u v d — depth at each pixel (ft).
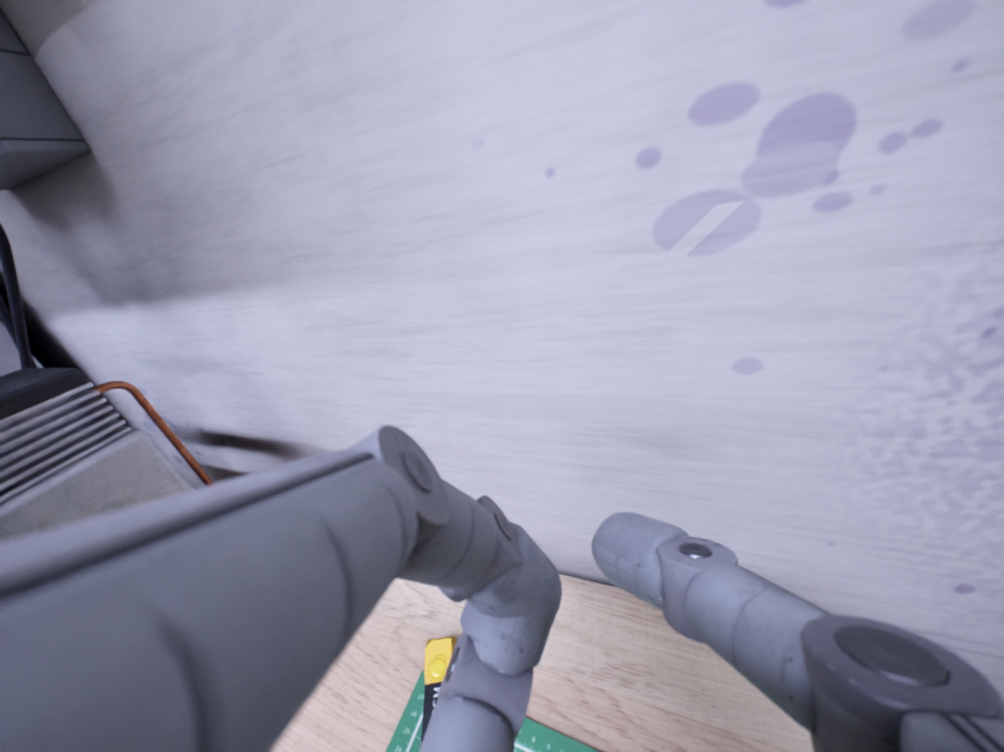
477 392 0.826
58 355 1.503
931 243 0.445
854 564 0.730
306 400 1.072
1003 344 0.472
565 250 0.595
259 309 0.927
